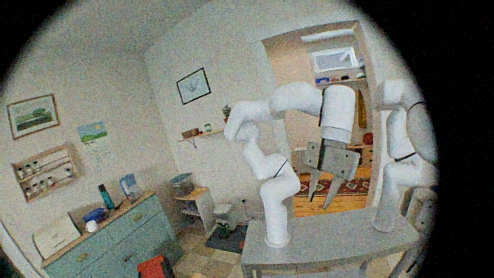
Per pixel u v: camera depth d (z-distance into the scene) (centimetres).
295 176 53.1
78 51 92.7
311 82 198.6
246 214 185.7
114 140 143.0
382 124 70.9
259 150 60.8
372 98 31.3
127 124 155.5
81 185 113.4
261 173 56.8
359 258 37.4
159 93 180.1
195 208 208.1
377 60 51.8
